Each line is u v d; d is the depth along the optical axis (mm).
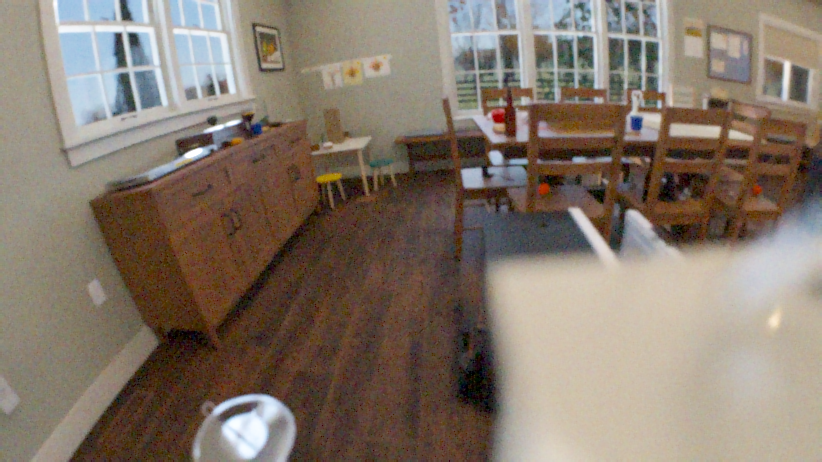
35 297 885
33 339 847
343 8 3219
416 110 3705
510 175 2001
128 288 1395
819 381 97
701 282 198
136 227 1220
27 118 824
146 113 1594
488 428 1044
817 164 1476
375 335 1547
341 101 3714
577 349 170
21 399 730
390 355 1421
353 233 2603
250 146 1893
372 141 3908
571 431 127
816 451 70
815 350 114
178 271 1302
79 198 1136
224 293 1604
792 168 1097
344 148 3177
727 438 98
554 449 121
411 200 3122
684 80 3136
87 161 1172
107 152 1277
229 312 1658
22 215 841
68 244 1074
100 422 1059
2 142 722
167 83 1729
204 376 1355
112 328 1284
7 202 769
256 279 2121
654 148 1417
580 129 1638
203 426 834
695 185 1617
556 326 189
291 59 3473
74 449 899
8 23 620
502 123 1919
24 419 717
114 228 1235
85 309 1139
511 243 1003
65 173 1052
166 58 1664
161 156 1687
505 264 902
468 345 1304
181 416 1141
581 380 151
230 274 1671
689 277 206
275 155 2226
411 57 3435
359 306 1762
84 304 1137
